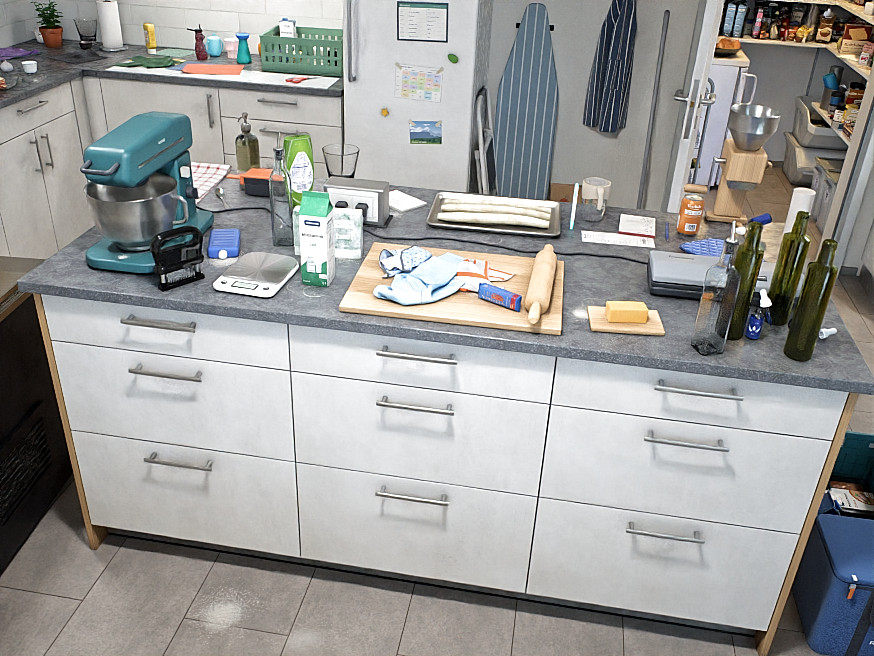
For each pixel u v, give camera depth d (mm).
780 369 1792
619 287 2112
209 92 3902
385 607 2329
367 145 3842
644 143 4268
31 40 4463
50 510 2613
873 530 2265
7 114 3482
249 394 2087
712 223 2525
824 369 1799
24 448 2391
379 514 2209
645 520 2067
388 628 2265
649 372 1863
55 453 2573
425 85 3661
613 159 4335
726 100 5225
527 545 2173
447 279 2038
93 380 2152
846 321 3950
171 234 1949
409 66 3633
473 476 2092
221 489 2263
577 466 2022
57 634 2204
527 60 4096
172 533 2380
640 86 4136
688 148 3329
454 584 2386
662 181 4347
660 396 1888
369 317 1921
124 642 2191
